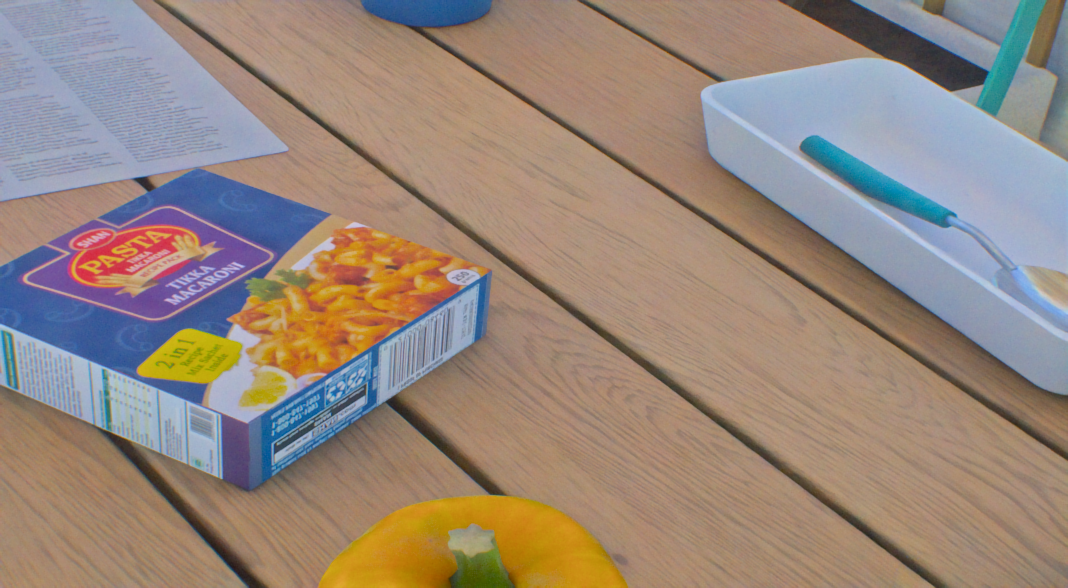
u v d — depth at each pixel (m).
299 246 0.747
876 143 0.908
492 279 0.797
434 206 0.851
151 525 0.657
